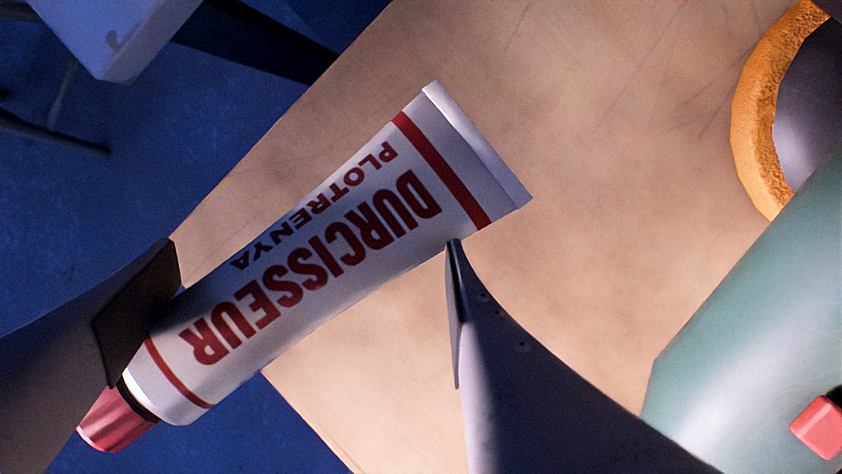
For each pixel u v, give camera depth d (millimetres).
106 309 135
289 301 160
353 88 333
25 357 114
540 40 313
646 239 318
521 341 122
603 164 316
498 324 129
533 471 89
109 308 136
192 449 1424
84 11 353
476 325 129
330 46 1076
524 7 312
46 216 1403
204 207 357
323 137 339
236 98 1285
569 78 313
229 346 156
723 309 217
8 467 102
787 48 267
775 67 269
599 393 107
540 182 323
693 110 305
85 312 131
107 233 1382
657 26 302
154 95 1316
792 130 266
